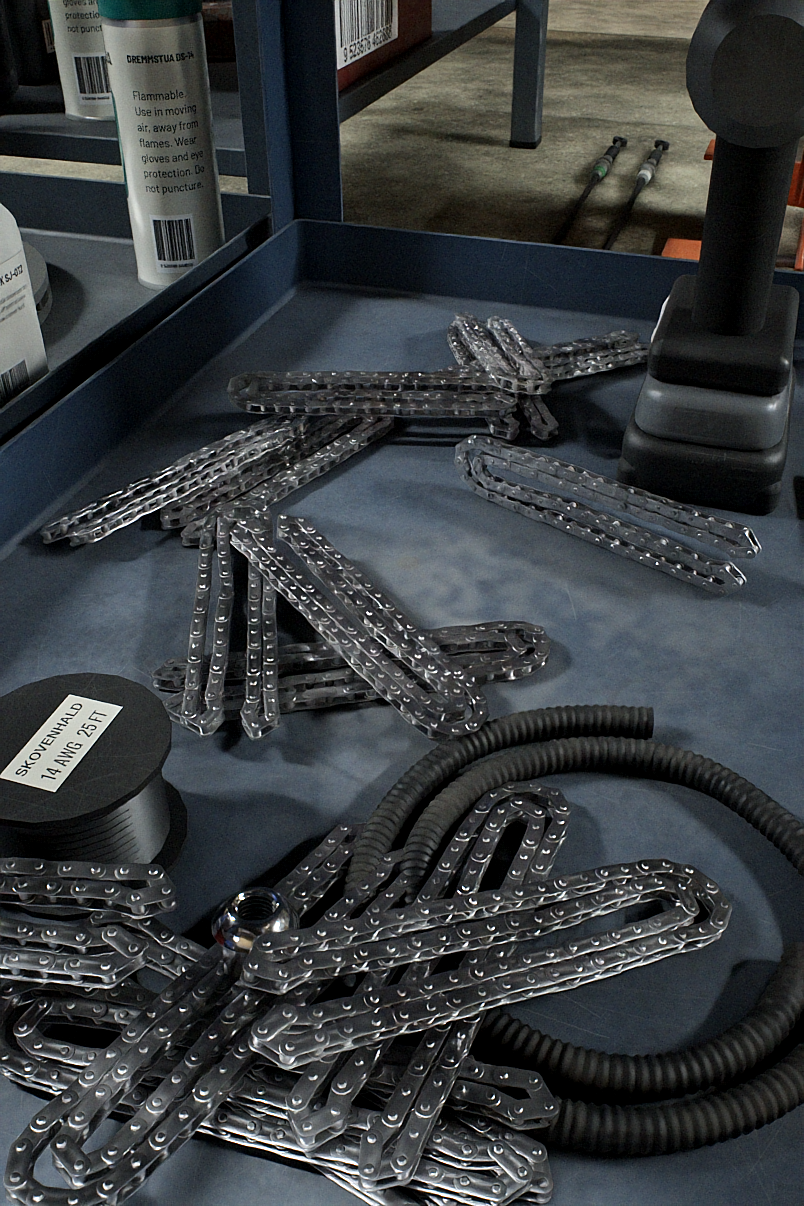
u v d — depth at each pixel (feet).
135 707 1.194
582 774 1.323
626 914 1.159
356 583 1.550
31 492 1.743
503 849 1.230
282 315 2.448
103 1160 0.844
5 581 1.641
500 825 1.215
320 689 1.412
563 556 1.691
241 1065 0.932
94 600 1.602
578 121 5.671
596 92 6.202
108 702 1.200
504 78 6.492
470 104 5.967
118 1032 1.050
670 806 1.281
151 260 2.530
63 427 1.794
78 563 1.678
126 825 1.141
